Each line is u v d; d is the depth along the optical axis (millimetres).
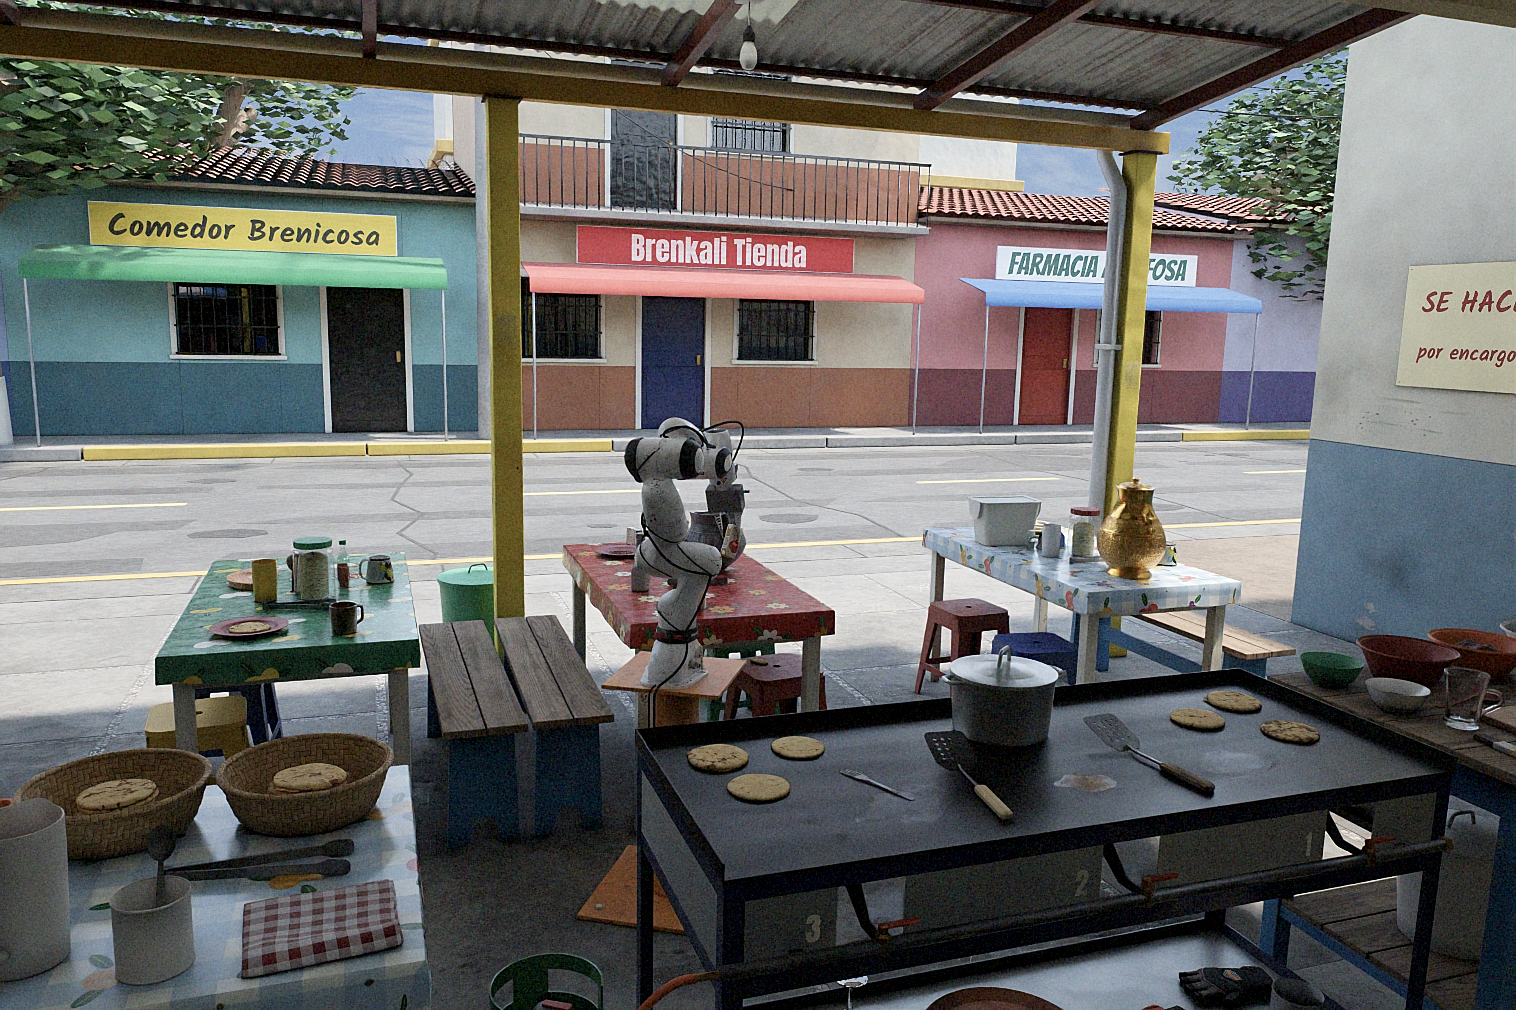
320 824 1791
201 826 1827
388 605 3702
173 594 6708
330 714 4762
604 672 5417
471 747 3558
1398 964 2507
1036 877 1888
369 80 4292
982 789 2005
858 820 1902
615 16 4222
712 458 3357
